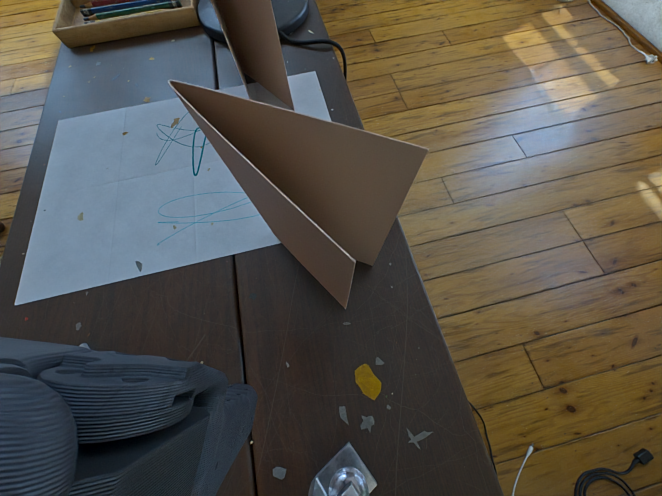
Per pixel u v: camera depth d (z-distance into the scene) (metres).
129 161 0.266
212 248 0.226
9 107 1.343
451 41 1.448
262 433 0.174
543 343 0.842
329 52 0.325
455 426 0.172
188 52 0.333
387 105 1.272
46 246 0.232
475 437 0.170
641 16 1.375
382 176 0.098
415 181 1.097
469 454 0.166
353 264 0.067
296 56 0.324
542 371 0.811
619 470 0.714
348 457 0.164
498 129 1.193
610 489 0.699
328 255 0.087
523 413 0.771
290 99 0.275
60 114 0.296
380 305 0.204
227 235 0.231
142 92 0.307
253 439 0.173
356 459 0.164
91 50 0.340
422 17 1.541
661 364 0.810
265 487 0.163
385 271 0.214
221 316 0.204
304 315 0.203
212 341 0.197
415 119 1.232
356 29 1.514
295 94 0.297
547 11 1.530
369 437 0.171
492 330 0.862
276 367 0.189
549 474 0.715
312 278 0.214
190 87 0.092
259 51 0.254
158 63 0.326
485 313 0.883
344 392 0.182
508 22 1.500
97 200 0.249
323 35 0.339
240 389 0.086
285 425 0.175
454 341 0.852
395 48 1.438
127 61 0.330
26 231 0.239
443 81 1.326
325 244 0.077
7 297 0.215
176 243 0.229
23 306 0.212
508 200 1.049
